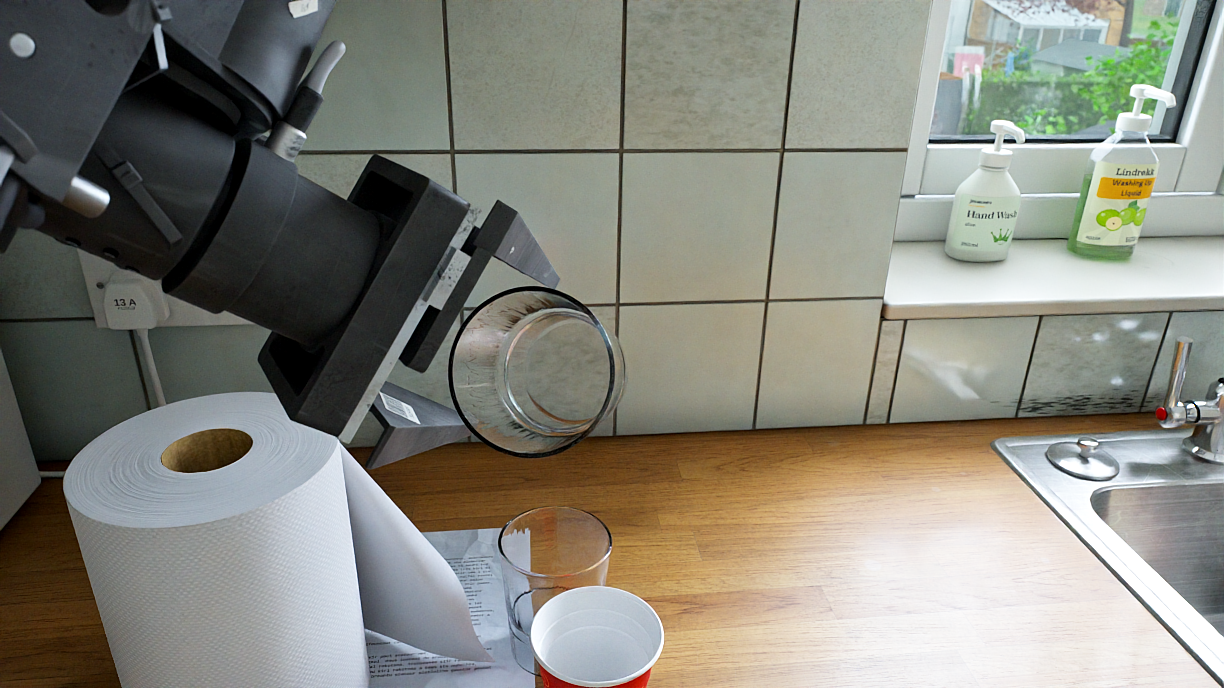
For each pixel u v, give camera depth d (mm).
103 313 783
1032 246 1067
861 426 951
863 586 712
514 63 744
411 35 724
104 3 236
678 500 817
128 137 258
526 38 737
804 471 867
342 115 745
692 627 665
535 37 737
